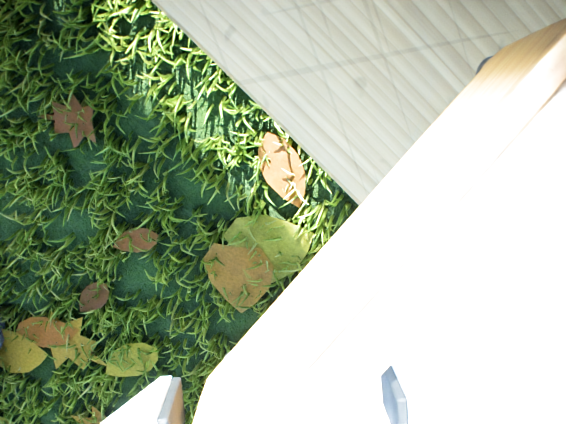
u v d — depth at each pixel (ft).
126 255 4.549
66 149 4.304
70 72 3.992
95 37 3.956
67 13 3.847
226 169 4.142
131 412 0.635
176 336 4.744
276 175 4.025
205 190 4.240
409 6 1.054
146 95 4.051
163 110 3.999
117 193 4.293
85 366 4.863
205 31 1.134
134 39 3.918
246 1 1.100
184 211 4.329
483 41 1.054
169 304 4.562
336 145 1.175
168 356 4.830
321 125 1.165
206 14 1.122
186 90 3.991
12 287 4.848
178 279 4.475
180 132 4.069
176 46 3.889
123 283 4.647
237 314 4.573
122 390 5.043
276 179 4.036
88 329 4.869
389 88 1.116
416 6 1.052
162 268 4.537
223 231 4.253
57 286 4.766
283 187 4.050
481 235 0.625
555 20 1.018
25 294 4.851
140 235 4.362
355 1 1.067
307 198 4.100
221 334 4.642
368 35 1.086
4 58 4.120
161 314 4.578
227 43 1.136
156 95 3.961
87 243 4.569
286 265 4.263
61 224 4.546
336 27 1.091
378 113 1.137
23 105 4.231
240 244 4.264
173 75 3.949
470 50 1.064
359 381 0.640
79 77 4.082
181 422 0.723
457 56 1.072
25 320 4.839
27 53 4.007
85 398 5.149
